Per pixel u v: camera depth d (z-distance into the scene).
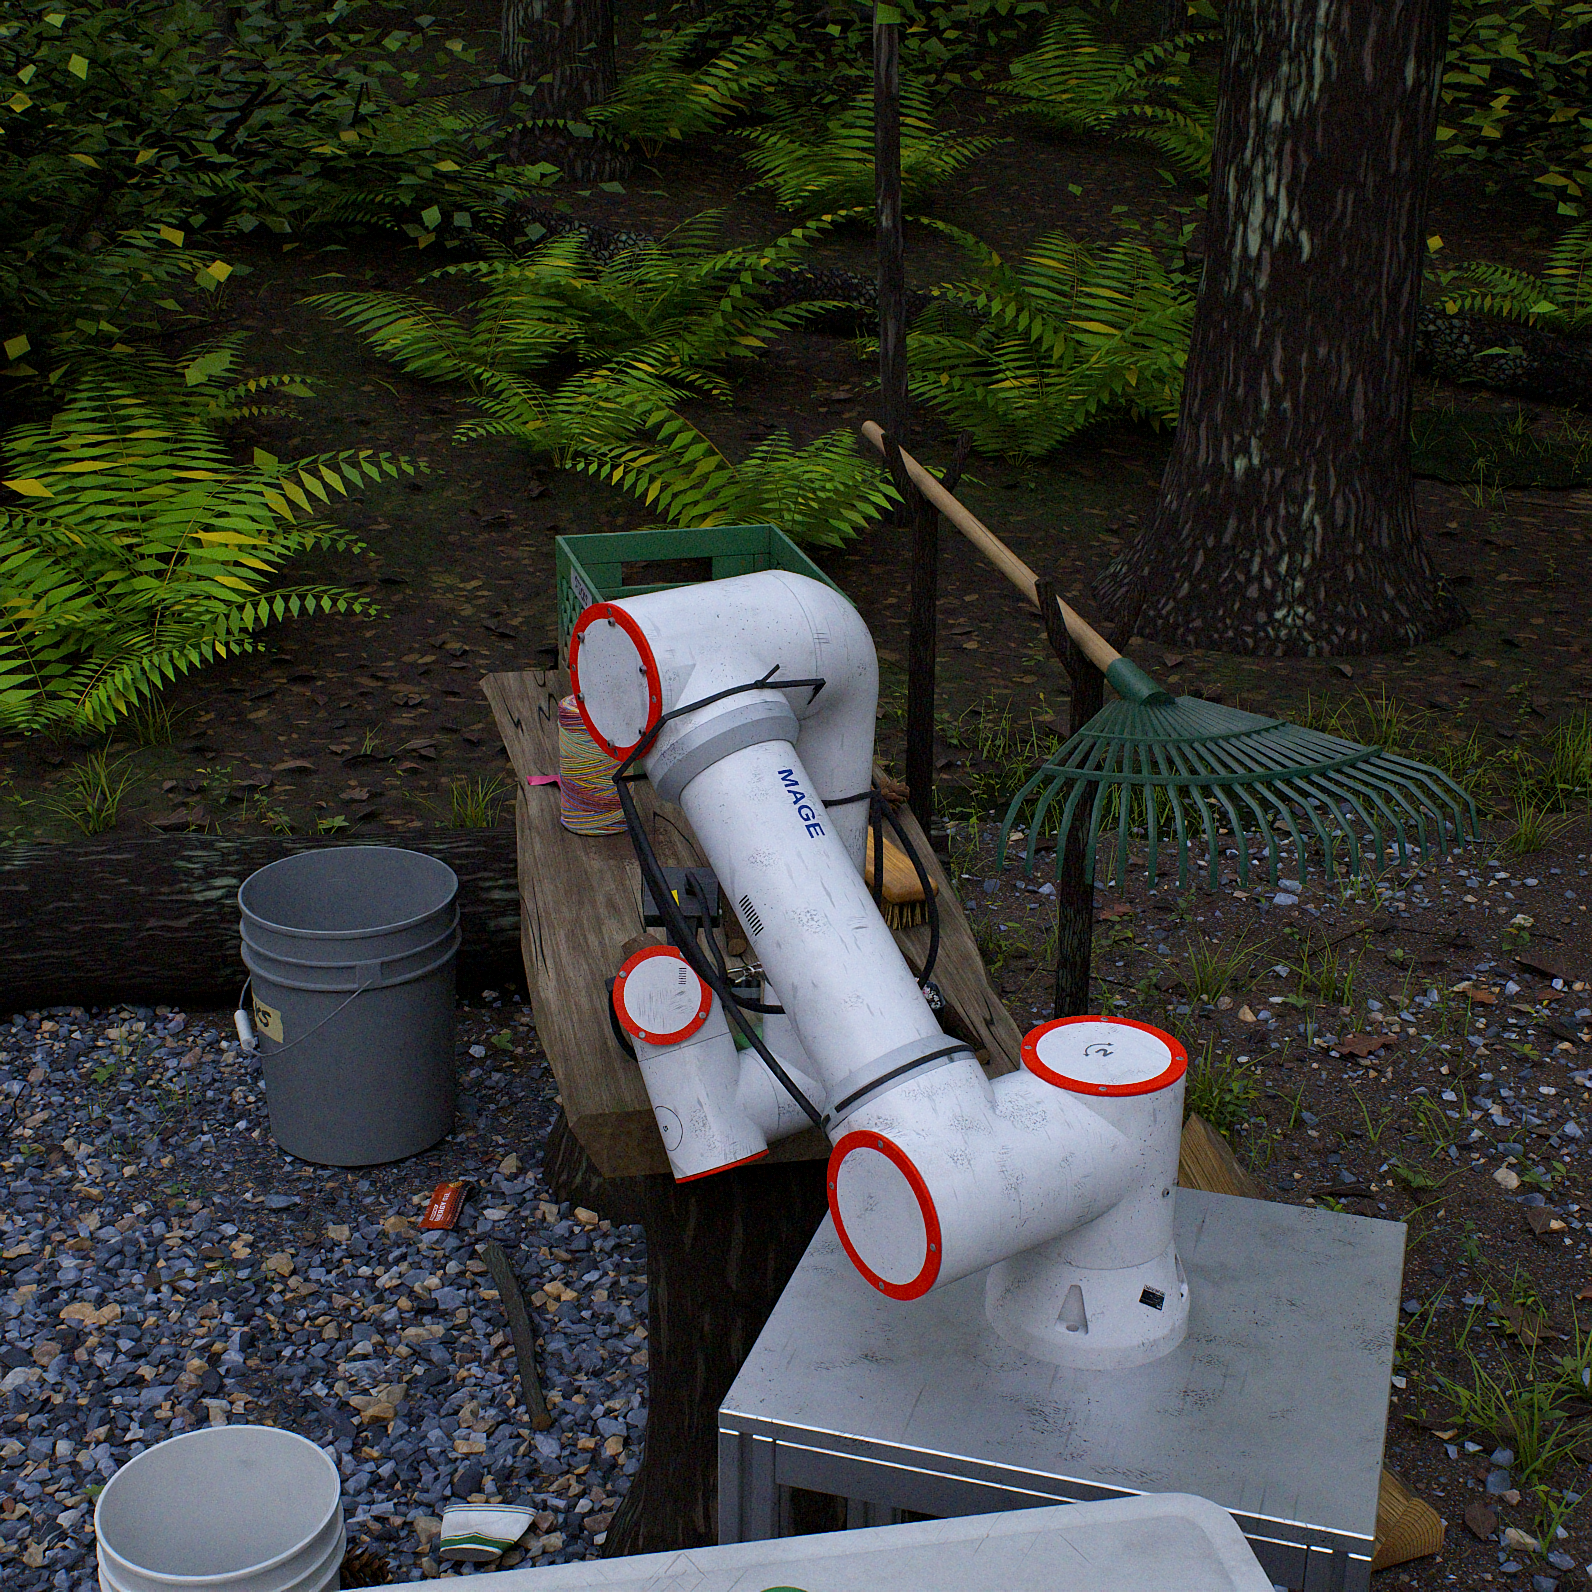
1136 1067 1.600
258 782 4.594
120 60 6.229
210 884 3.593
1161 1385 1.612
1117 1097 1.568
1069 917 2.496
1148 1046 1.629
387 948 3.094
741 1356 2.210
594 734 1.695
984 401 6.736
